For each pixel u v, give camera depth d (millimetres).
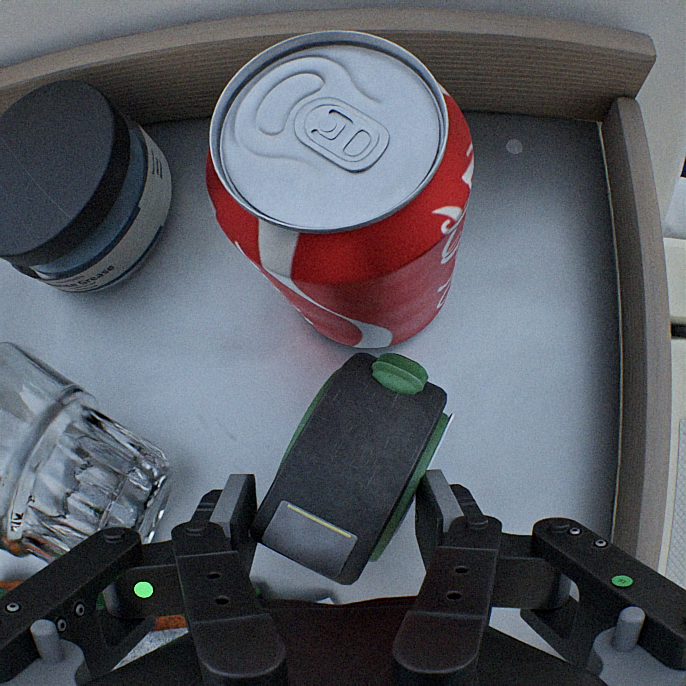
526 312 221
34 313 254
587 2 177
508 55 189
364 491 150
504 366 220
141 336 243
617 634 82
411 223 117
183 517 229
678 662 71
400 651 71
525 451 214
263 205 117
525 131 232
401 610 95
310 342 232
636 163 193
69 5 192
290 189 117
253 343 235
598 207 223
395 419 160
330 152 115
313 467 153
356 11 186
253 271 240
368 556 146
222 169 121
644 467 179
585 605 99
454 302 226
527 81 205
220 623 79
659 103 236
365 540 145
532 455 213
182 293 243
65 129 196
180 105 241
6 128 202
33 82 210
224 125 124
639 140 194
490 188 231
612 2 172
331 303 145
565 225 224
